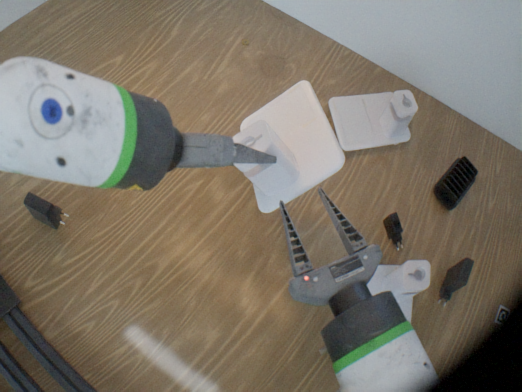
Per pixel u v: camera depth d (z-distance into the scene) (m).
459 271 0.523
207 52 1.104
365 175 0.810
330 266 0.395
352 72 1.055
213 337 0.545
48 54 1.068
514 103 0.776
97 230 0.706
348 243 0.430
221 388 0.460
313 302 0.370
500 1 0.730
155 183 0.380
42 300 0.570
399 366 0.228
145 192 0.784
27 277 0.601
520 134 0.782
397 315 0.292
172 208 0.758
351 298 0.342
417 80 0.996
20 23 1.155
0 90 0.282
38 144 0.289
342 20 1.101
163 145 0.376
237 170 0.833
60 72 0.334
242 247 0.693
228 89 1.008
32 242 0.663
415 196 0.751
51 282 0.603
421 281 0.499
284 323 0.562
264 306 0.593
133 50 1.098
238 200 0.776
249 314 0.581
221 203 0.771
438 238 0.656
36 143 0.288
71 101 0.318
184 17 1.208
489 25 0.774
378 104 0.941
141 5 1.242
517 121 0.781
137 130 0.359
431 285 0.571
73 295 0.590
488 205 0.689
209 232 0.719
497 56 0.782
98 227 0.712
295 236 0.461
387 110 0.866
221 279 0.640
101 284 0.617
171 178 0.813
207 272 0.652
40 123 0.290
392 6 0.966
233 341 0.538
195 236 0.712
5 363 0.420
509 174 0.742
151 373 0.481
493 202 0.692
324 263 0.655
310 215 0.743
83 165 0.319
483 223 0.655
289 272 0.647
